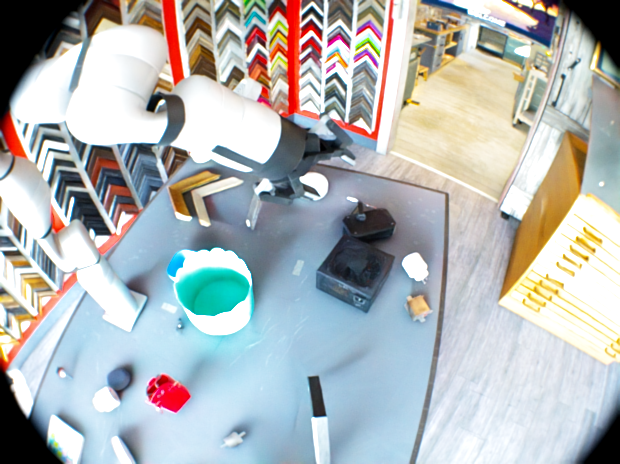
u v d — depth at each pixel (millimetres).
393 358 714
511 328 1650
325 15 1996
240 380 666
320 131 361
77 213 1438
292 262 888
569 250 1184
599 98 964
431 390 657
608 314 1175
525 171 1923
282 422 606
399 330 762
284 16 2027
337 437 587
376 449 567
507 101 4075
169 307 775
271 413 619
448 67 4853
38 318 1354
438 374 1492
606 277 1088
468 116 3429
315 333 754
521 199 2085
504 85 4686
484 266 1955
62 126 1108
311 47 2252
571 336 1499
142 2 1051
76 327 695
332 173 1146
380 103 2372
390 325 771
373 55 2060
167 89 1611
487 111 3636
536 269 1391
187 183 1069
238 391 648
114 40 148
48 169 1128
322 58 2328
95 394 579
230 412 612
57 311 1507
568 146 1331
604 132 950
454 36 4792
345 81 2364
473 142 2999
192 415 596
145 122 190
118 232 1803
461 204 2338
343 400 646
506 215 2231
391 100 2277
